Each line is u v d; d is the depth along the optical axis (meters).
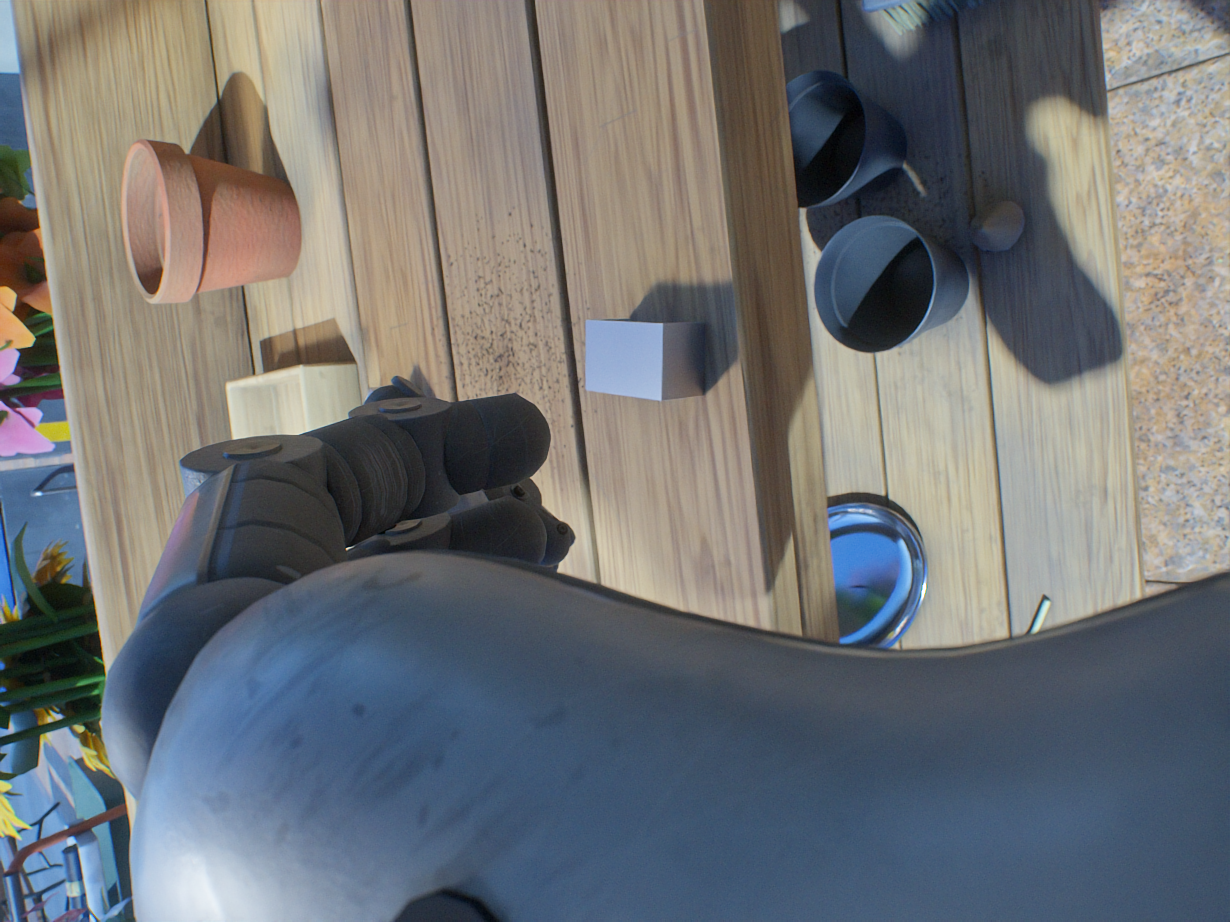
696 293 0.348
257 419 0.672
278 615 0.052
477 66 0.438
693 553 0.367
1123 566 0.744
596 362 0.361
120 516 0.645
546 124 0.409
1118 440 0.735
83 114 0.635
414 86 0.485
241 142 0.682
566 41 0.387
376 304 0.548
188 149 0.685
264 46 0.627
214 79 0.701
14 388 0.757
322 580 0.054
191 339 0.683
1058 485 0.776
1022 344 0.785
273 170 0.645
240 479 0.090
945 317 0.798
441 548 0.136
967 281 0.809
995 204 0.755
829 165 0.894
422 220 0.495
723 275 0.337
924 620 0.893
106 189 0.645
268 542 0.073
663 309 0.363
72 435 0.630
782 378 0.396
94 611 0.770
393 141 0.508
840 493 0.950
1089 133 0.721
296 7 0.581
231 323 0.704
